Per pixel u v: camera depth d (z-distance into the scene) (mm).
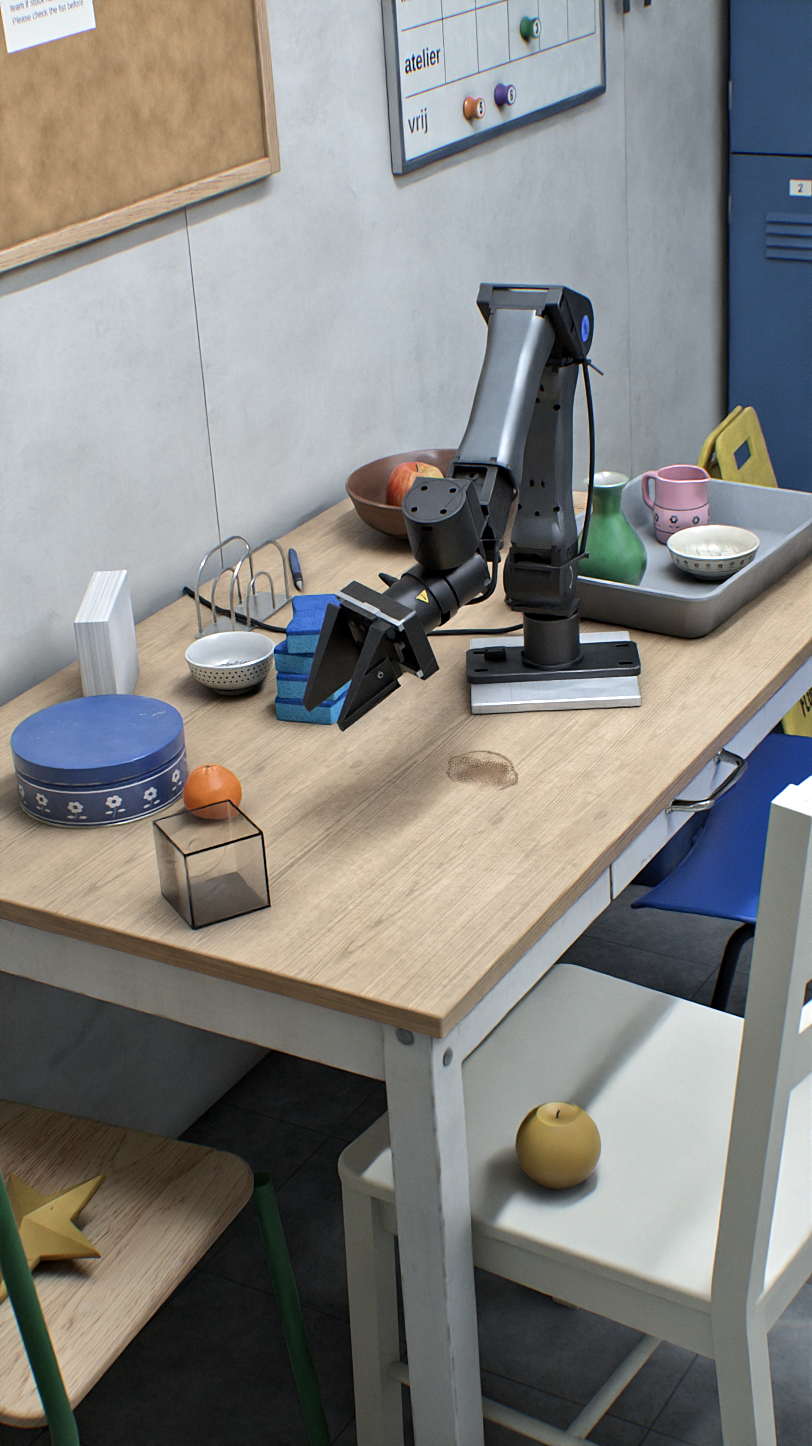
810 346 3920
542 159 3283
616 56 3443
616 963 3190
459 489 1951
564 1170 1955
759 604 2492
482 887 1935
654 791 2083
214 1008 1940
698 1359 2422
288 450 2807
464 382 3188
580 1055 2184
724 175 3906
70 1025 2604
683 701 2265
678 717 2230
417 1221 1905
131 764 2068
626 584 2413
